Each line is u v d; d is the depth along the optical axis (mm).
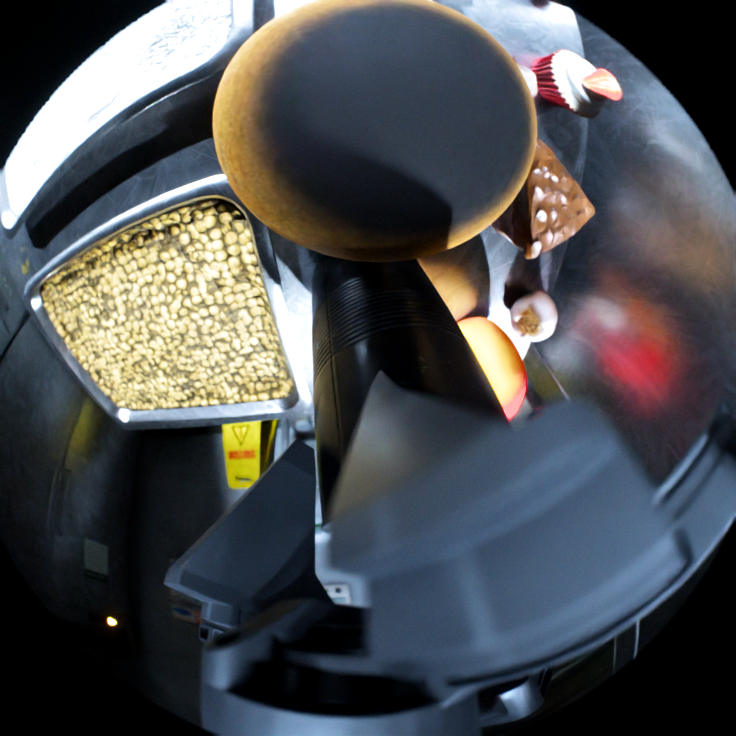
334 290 167
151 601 845
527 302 259
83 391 1018
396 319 130
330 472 101
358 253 98
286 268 225
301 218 79
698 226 64
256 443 1488
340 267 181
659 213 109
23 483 345
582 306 268
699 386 96
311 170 60
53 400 743
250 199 80
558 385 337
